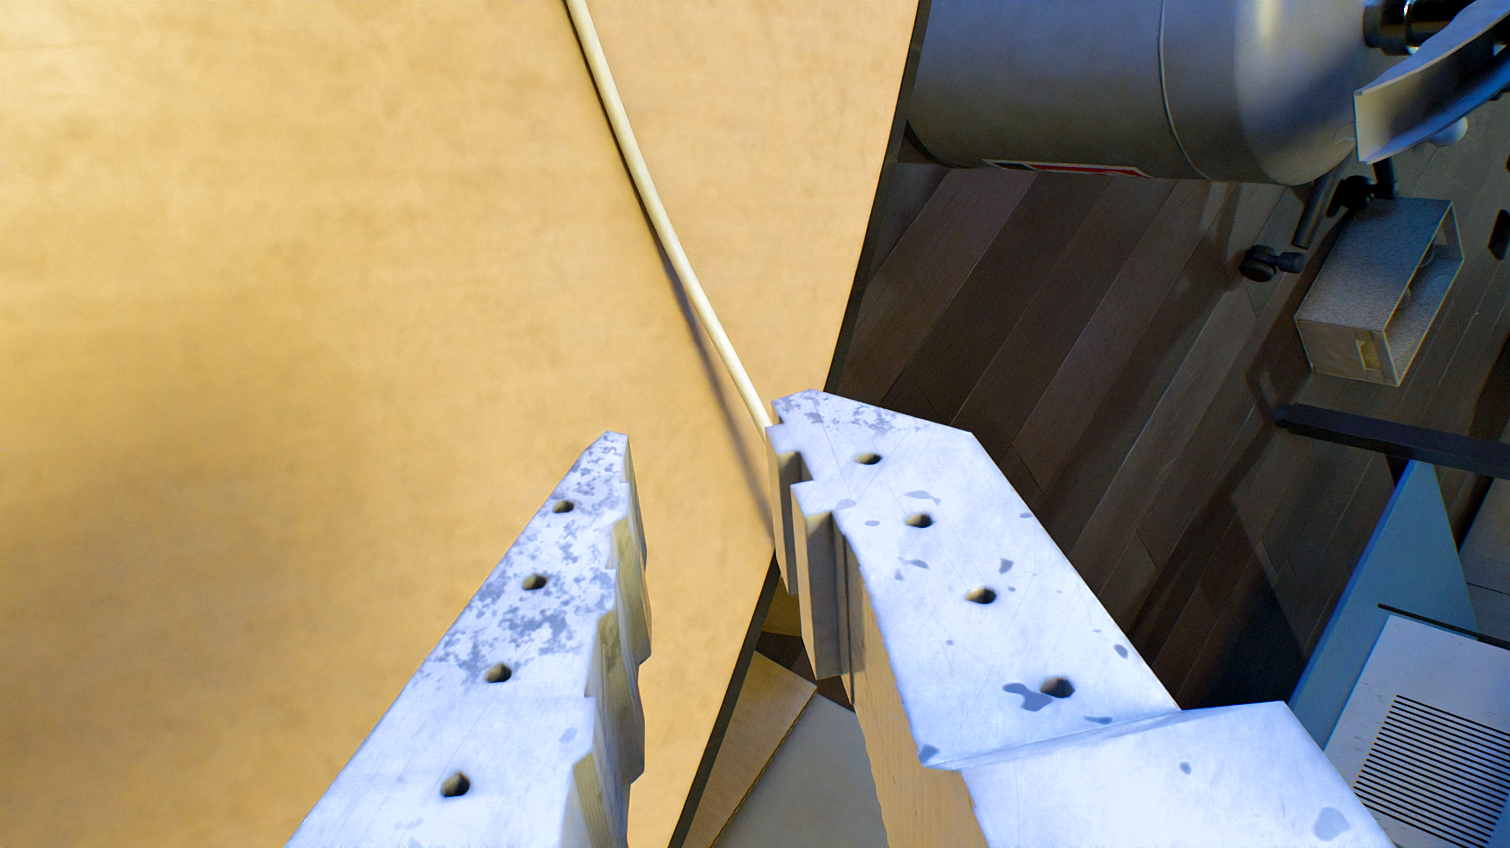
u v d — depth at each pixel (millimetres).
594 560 95
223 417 200
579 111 233
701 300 252
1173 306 1858
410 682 85
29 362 180
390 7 205
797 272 279
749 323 272
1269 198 1991
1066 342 1690
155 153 186
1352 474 2432
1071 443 1747
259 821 218
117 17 179
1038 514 1726
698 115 252
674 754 282
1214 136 728
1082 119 786
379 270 213
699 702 284
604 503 102
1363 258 2123
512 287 231
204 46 187
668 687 277
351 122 205
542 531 99
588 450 110
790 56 265
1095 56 753
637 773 99
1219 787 58
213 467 200
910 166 1414
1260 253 1939
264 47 193
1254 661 2297
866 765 771
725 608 284
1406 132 631
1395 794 1876
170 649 202
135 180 185
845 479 100
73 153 178
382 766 78
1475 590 2827
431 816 74
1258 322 2048
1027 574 86
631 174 242
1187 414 1950
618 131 236
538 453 242
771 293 274
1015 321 1604
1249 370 2060
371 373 215
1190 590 2073
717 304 265
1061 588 85
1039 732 73
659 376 258
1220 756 59
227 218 194
